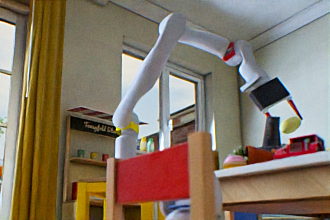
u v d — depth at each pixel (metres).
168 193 0.540
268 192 0.734
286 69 2.947
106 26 2.587
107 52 2.552
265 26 3.024
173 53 2.952
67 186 2.110
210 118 3.153
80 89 2.368
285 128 1.090
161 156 0.566
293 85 2.871
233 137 3.226
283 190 0.703
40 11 2.129
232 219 1.363
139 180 0.612
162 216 1.290
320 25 2.722
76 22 2.439
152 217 1.046
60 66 2.195
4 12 2.316
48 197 1.999
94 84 2.440
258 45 3.224
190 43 1.267
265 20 2.940
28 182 1.916
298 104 2.811
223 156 3.101
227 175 0.808
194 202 0.482
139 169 0.616
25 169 1.910
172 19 1.172
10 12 2.341
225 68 3.330
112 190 0.679
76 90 2.348
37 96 2.011
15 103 2.256
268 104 1.180
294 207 0.825
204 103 3.229
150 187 0.582
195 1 2.736
